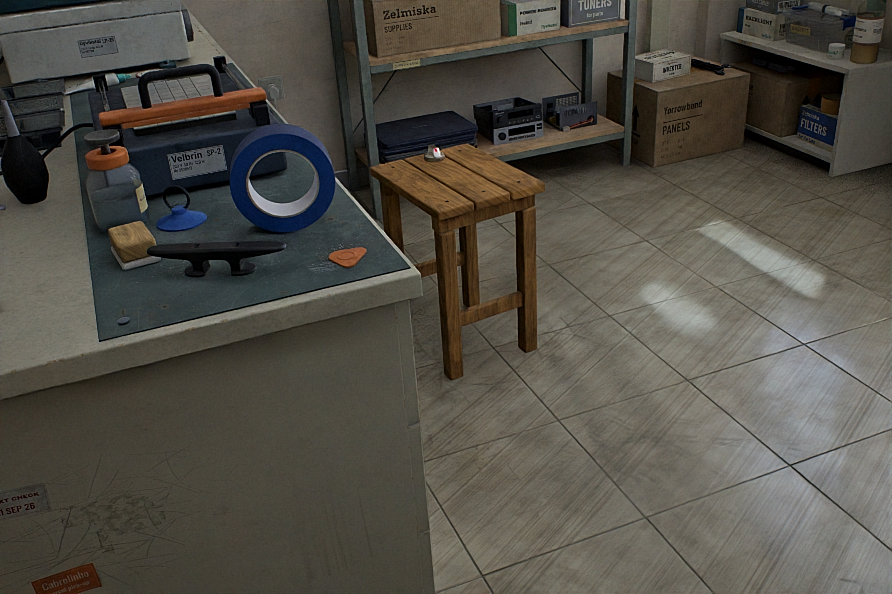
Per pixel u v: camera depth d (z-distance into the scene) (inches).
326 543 41.76
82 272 37.88
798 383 77.53
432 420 76.08
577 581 59.31
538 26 112.95
